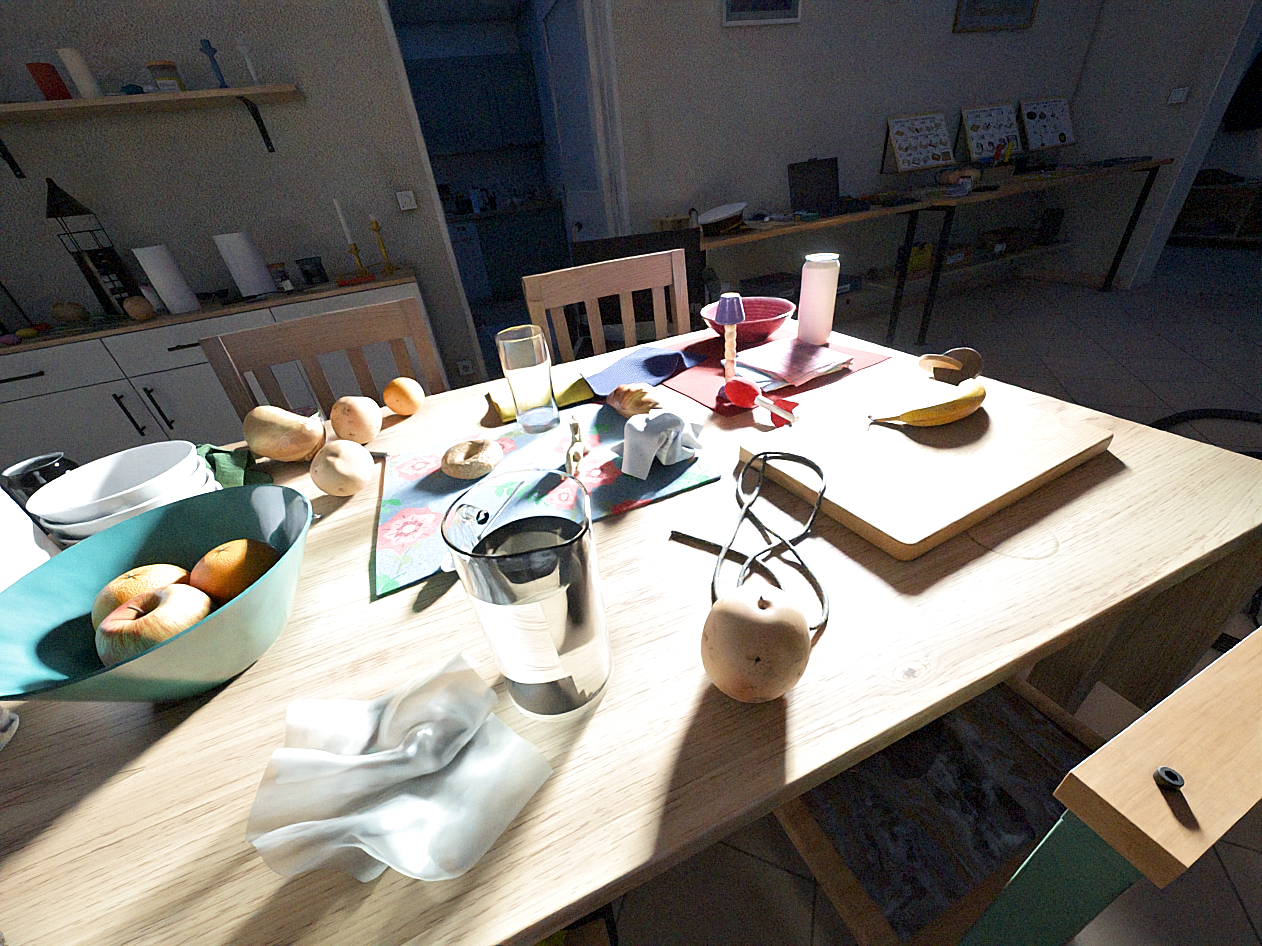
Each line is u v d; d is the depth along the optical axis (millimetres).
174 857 313
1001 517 493
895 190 3091
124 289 1818
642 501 582
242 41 1685
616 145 2398
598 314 1186
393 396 868
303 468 773
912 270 3039
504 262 5144
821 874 501
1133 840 201
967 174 2807
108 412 1745
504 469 687
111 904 295
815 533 504
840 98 2684
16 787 367
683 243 1868
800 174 2554
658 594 458
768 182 2754
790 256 3029
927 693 348
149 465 607
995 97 3049
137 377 1729
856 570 455
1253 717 228
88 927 287
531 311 1108
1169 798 205
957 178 2849
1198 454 542
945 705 346
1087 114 3237
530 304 1102
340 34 1850
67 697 330
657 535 531
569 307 1916
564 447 722
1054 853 255
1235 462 523
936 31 2711
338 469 630
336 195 2067
